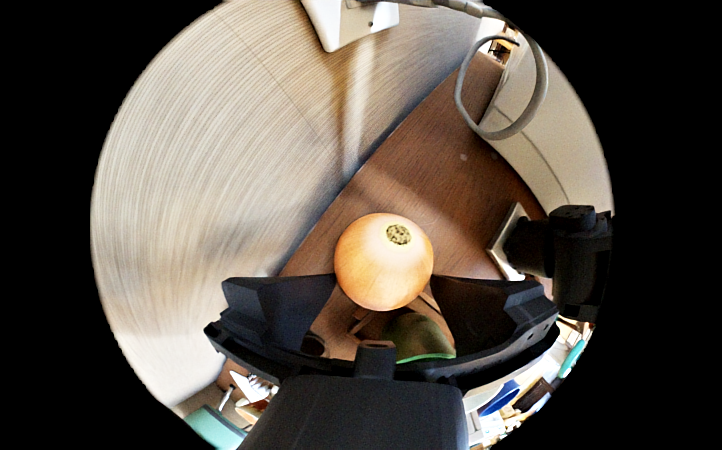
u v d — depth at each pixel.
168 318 0.053
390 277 0.087
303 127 0.084
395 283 0.087
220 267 0.097
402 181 0.165
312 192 0.151
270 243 0.146
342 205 0.176
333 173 0.158
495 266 0.139
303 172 0.118
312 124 0.087
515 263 0.110
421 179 0.161
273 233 0.140
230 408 0.191
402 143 0.166
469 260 0.147
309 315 0.087
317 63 0.051
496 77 0.129
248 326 0.051
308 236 0.182
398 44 0.064
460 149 0.152
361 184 0.173
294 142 0.087
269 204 0.109
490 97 0.138
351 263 0.097
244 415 0.071
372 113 0.128
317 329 0.176
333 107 0.088
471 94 0.146
